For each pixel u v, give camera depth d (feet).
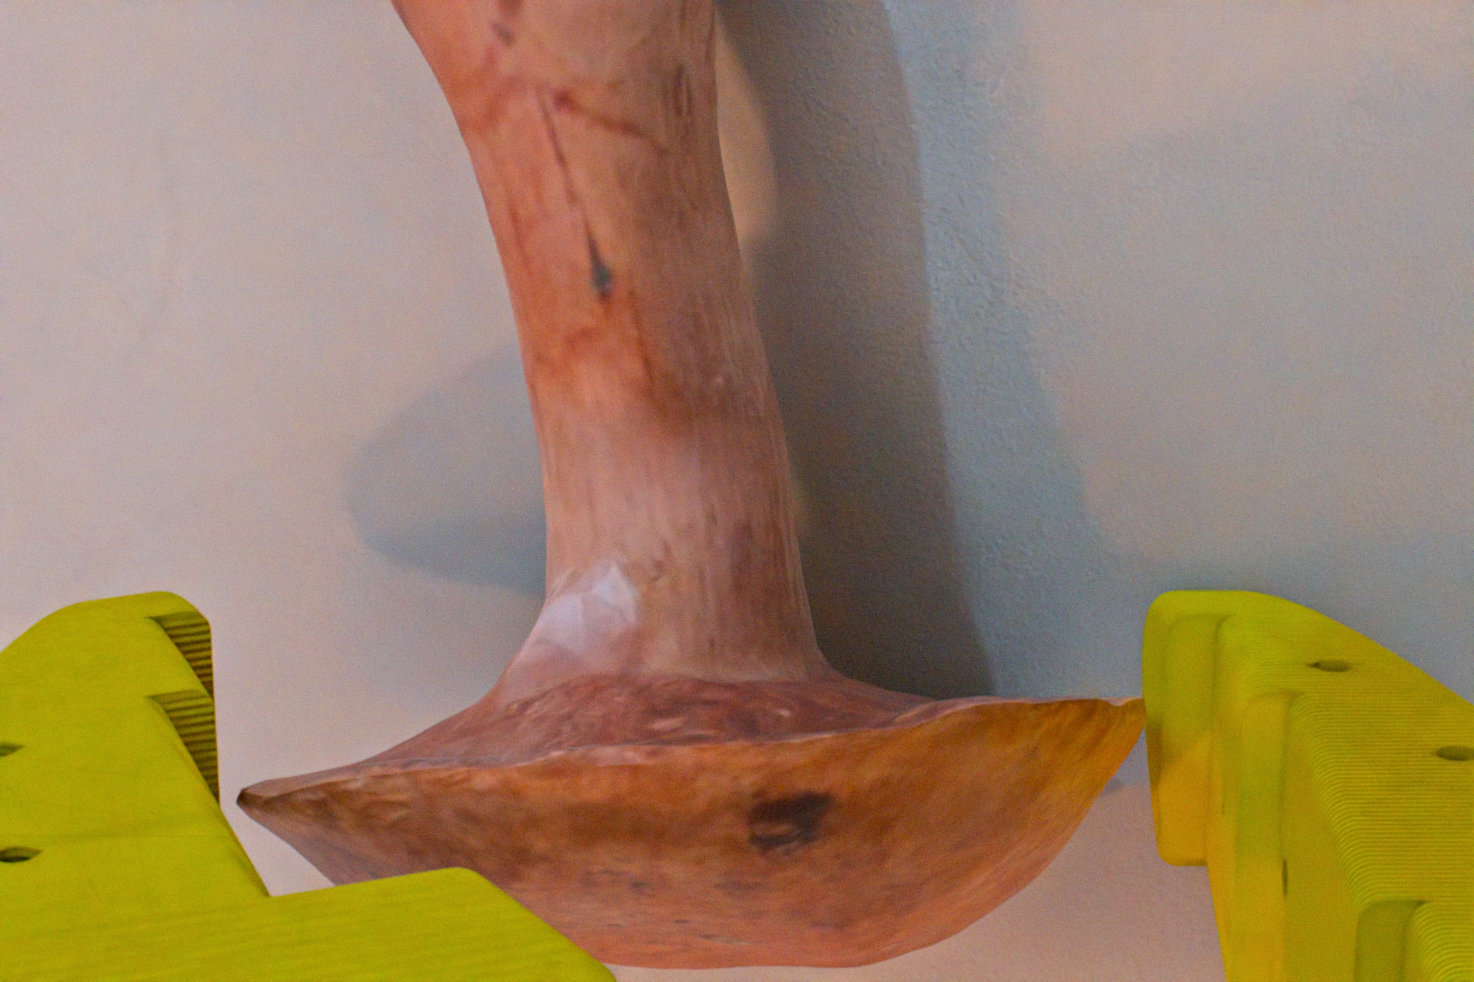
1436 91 0.591
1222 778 0.567
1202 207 0.601
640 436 0.564
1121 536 0.616
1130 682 0.622
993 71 0.601
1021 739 0.532
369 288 0.626
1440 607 0.610
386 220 0.623
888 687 0.628
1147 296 0.606
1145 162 0.601
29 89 0.627
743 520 0.569
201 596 0.644
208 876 0.489
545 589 0.634
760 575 0.570
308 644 0.643
